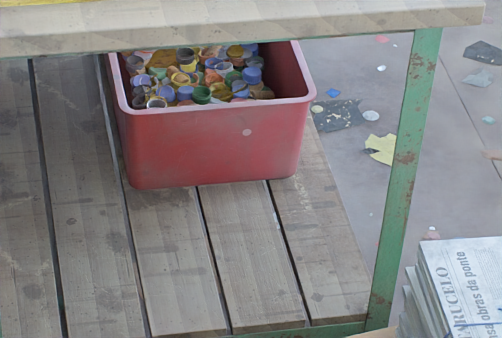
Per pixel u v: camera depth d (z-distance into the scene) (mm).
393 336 1796
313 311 1935
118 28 1477
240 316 1920
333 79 2691
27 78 2314
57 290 2213
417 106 1688
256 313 1926
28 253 1993
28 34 1459
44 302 1920
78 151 2175
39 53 1477
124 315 1909
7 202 2075
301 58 2113
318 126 2571
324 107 2617
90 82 2315
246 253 2018
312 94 2044
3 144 2178
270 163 2118
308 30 1527
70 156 2165
